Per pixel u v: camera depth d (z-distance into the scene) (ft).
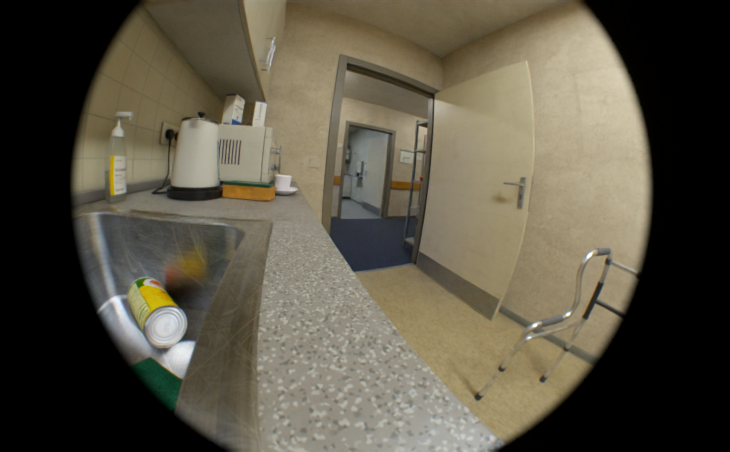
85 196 0.399
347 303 0.427
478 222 4.264
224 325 0.256
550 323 1.241
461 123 4.884
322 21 4.196
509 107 3.383
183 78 1.560
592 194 1.974
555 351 1.756
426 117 14.005
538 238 3.091
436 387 0.189
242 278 0.433
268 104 4.088
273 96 4.104
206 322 0.244
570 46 1.848
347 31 4.535
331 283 0.511
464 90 4.672
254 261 0.532
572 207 2.393
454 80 5.599
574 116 2.238
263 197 1.558
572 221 2.365
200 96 2.184
